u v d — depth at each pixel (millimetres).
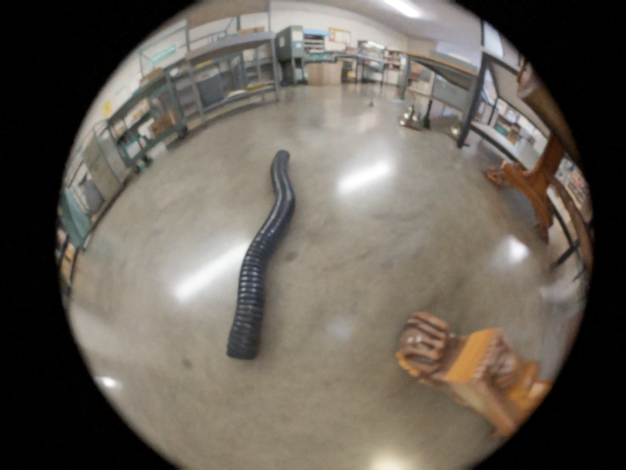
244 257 297
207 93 940
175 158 773
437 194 479
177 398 143
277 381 217
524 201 555
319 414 182
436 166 590
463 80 1014
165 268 328
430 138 803
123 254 343
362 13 1444
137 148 705
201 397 167
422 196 468
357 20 1803
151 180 655
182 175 600
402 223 405
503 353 77
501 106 3148
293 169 537
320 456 118
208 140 843
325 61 2831
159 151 1071
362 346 255
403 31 2158
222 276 326
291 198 392
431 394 181
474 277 312
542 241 365
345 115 935
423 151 665
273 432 150
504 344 94
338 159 571
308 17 1452
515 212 470
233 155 639
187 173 602
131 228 423
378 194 464
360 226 399
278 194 392
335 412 184
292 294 310
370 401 193
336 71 2242
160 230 406
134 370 128
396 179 510
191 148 817
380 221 408
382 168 545
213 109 1856
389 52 3028
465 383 93
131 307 240
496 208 467
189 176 581
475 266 328
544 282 242
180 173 617
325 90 1865
